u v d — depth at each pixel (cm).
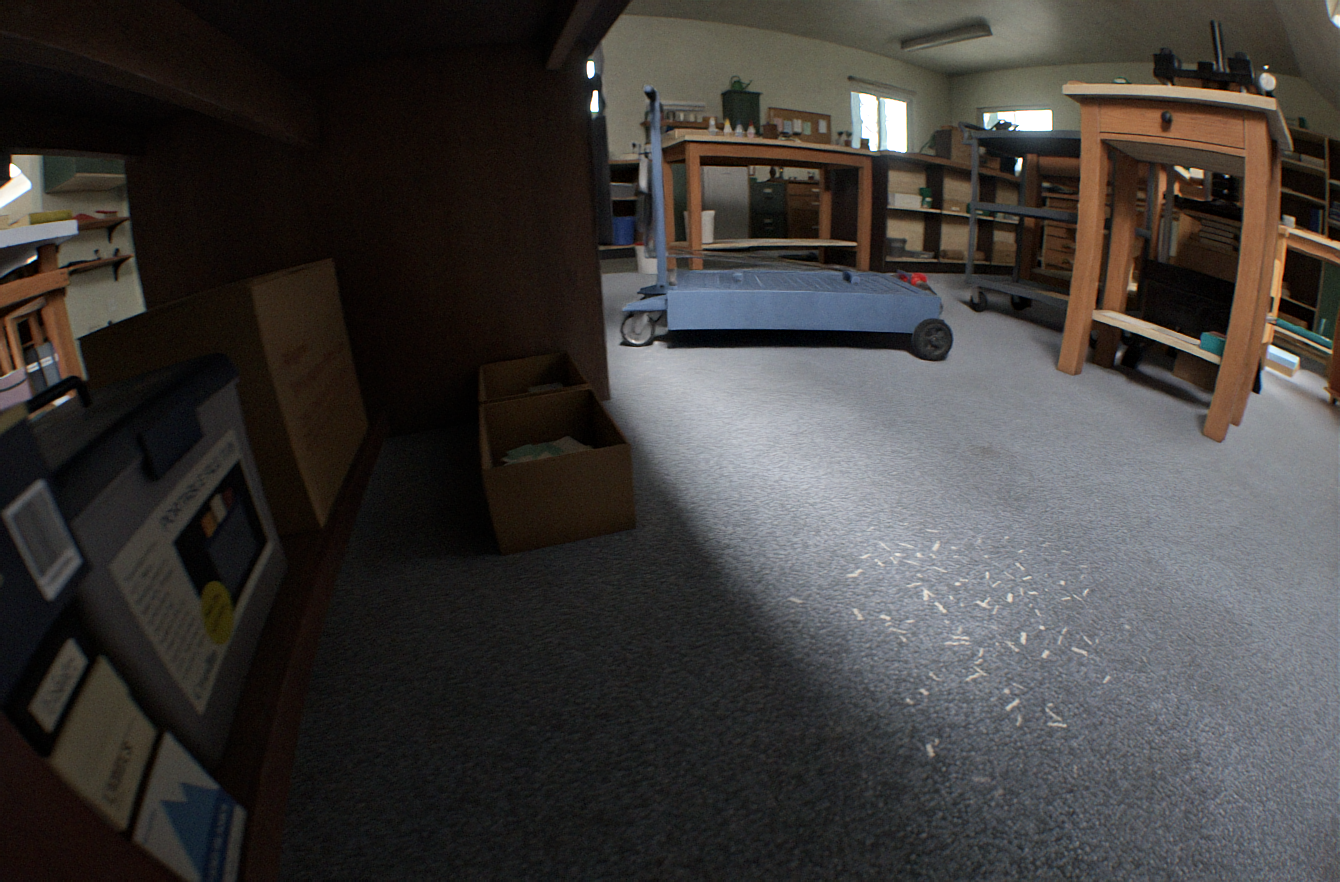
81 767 11.9
